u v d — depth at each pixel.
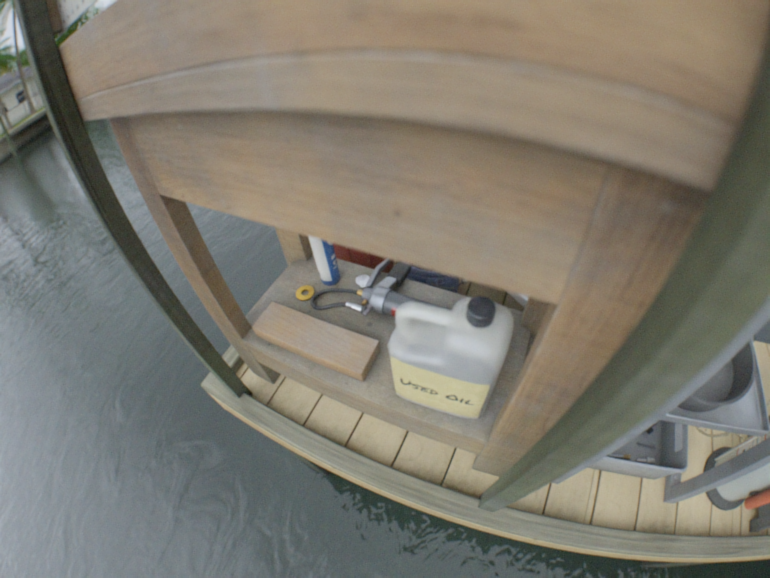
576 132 0.144
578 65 0.124
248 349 0.798
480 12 0.125
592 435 0.236
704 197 0.175
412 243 0.318
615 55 0.113
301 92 0.188
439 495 0.676
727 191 0.110
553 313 0.311
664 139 0.126
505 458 0.619
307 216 0.352
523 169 0.227
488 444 0.592
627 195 0.203
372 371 0.711
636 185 0.195
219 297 0.670
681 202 0.186
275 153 0.309
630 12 0.098
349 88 0.175
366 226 0.327
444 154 0.244
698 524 0.532
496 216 0.262
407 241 0.319
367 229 0.329
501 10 0.121
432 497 0.673
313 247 0.806
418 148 0.249
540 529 0.594
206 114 0.308
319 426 0.848
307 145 0.287
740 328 0.119
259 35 0.168
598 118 0.135
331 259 0.841
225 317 0.706
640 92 0.119
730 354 0.261
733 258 0.102
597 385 0.235
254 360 0.841
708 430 0.726
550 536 0.578
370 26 0.146
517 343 0.752
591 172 0.206
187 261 0.594
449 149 0.240
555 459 0.295
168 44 0.193
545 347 0.339
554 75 0.131
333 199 0.320
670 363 0.153
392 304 0.777
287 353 0.742
